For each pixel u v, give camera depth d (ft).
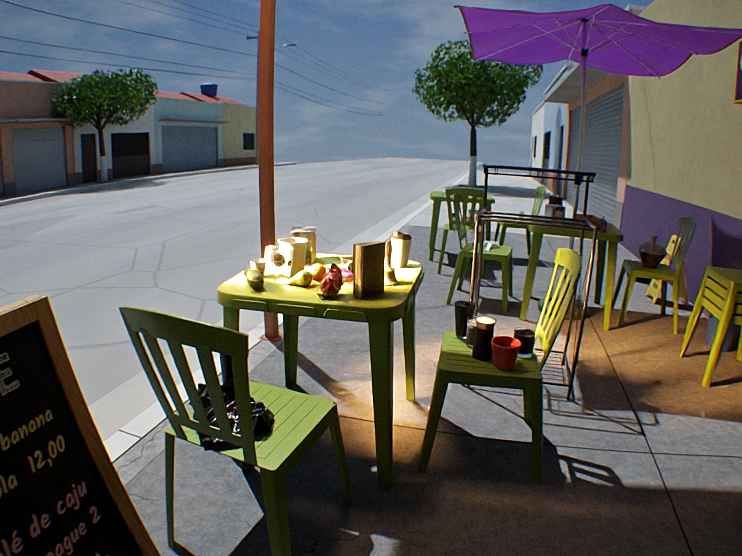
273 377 8.143
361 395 7.630
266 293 5.230
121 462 5.536
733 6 9.424
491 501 5.173
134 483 5.175
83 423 3.169
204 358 3.197
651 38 9.322
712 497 4.774
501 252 11.708
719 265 10.767
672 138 14.478
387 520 4.900
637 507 4.823
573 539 4.463
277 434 4.103
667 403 7.124
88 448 3.183
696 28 7.005
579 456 5.929
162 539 4.357
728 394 7.227
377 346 5.045
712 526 4.312
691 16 11.932
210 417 4.062
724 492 4.824
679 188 13.903
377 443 5.330
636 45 9.870
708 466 5.373
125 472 5.353
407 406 7.316
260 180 8.880
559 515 4.856
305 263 6.527
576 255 5.309
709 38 7.498
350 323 10.761
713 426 6.301
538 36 10.971
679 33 8.008
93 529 3.017
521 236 22.176
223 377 4.628
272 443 3.959
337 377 8.221
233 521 4.760
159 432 6.302
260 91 8.386
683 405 7.014
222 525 4.681
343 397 7.554
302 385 7.903
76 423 3.130
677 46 8.643
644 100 17.580
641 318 11.249
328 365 8.669
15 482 2.498
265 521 4.804
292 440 4.025
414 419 6.951
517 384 5.270
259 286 5.284
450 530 4.736
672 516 4.579
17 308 2.769
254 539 4.525
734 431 6.093
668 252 12.404
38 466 2.707
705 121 11.617
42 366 2.929
